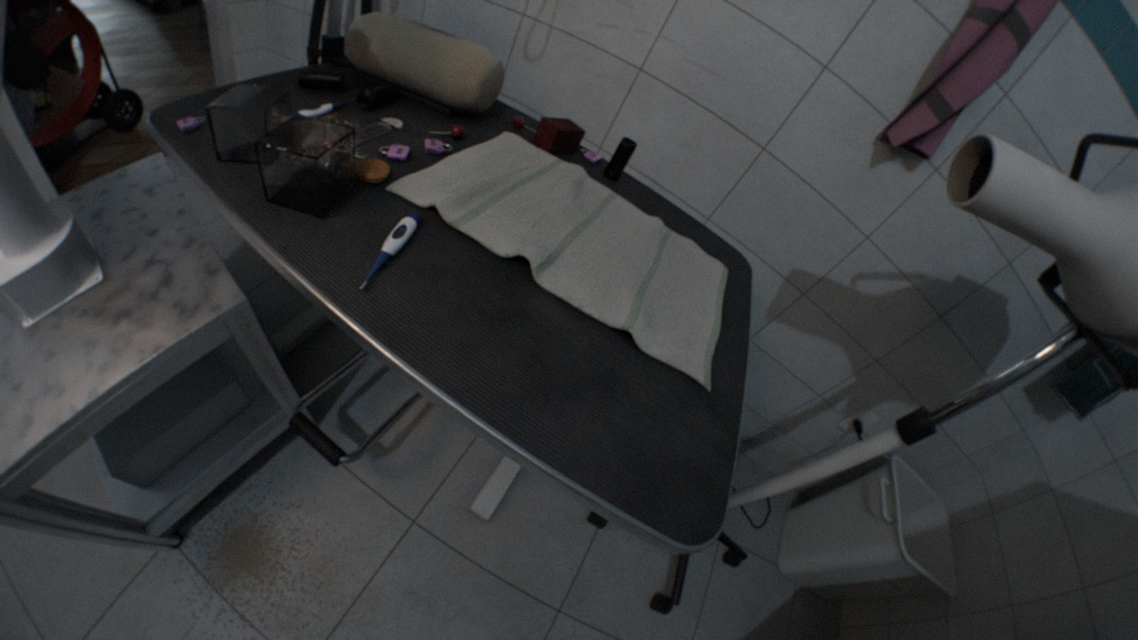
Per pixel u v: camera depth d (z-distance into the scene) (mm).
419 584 617
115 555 352
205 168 302
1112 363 143
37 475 154
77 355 215
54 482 336
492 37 687
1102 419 378
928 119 372
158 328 284
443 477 780
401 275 329
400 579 609
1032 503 491
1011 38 219
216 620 398
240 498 558
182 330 298
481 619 615
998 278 464
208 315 323
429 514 717
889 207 537
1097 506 309
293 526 580
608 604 721
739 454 1157
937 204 478
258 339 415
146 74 1157
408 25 485
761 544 959
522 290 377
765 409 999
